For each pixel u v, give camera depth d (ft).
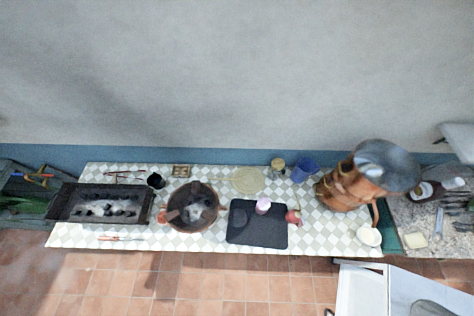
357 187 2.360
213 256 5.236
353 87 1.947
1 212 4.843
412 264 5.130
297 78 1.865
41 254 5.267
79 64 1.790
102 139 3.054
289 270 5.061
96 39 1.567
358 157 2.840
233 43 1.565
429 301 2.848
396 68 1.733
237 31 1.478
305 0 1.282
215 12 1.363
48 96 2.193
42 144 3.267
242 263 5.147
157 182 3.622
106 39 1.565
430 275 4.999
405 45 1.540
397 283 3.024
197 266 5.112
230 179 3.617
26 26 1.488
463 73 1.761
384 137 2.770
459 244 2.867
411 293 2.957
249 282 4.924
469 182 3.390
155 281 4.939
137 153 3.481
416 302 2.878
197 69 1.803
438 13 1.329
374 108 2.221
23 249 5.333
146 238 3.127
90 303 4.704
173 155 3.515
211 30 1.476
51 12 1.393
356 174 2.257
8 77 1.956
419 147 3.001
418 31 1.440
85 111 2.422
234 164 3.811
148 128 2.731
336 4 1.298
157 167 3.813
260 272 5.039
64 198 3.103
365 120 2.427
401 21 1.382
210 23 1.431
